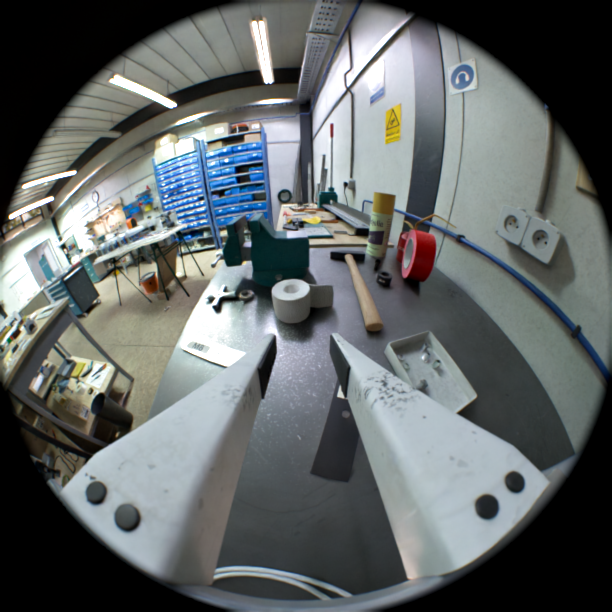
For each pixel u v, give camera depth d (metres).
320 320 0.296
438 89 0.179
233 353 0.237
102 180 1.671
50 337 0.297
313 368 0.224
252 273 0.406
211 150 1.957
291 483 0.115
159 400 0.171
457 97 0.149
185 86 1.047
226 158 2.116
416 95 0.270
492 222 0.255
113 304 1.854
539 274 0.154
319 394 0.195
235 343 0.258
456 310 0.303
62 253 2.038
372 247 0.488
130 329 1.434
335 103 0.935
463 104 0.151
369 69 0.374
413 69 0.188
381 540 0.058
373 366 0.056
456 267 0.419
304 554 0.054
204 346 0.245
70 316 0.464
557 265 0.105
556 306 0.112
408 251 0.407
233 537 0.062
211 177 2.289
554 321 0.121
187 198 2.411
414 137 0.405
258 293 0.363
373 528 0.070
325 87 1.046
